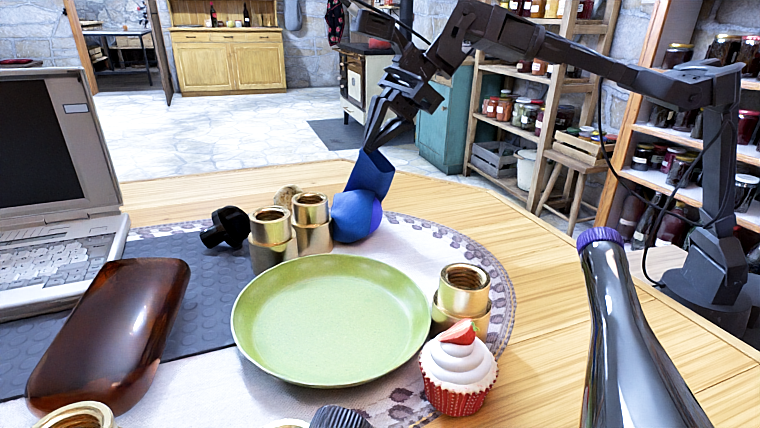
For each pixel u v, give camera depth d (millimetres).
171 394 373
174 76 5848
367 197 610
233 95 5800
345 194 622
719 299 641
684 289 680
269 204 747
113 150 3474
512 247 624
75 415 266
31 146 561
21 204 584
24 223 595
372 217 610
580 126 2288
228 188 810
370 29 492
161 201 750
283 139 3860
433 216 714
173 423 347
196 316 463
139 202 745
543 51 528
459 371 341
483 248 617
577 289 531
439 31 3739
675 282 698
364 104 3568
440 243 628
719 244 618
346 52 3875
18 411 355
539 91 2639
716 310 633
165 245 600
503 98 2576
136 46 8007
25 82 530
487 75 2829
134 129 4086
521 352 430
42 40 5200
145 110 4854
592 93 2183
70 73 541
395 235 648
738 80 522
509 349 433
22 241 564
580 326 467
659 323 474
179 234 630
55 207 599
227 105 5188
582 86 2146
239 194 785
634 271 875
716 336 460
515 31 530
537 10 2177
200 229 654
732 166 538
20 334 432
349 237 599
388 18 491
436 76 2962
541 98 2628
